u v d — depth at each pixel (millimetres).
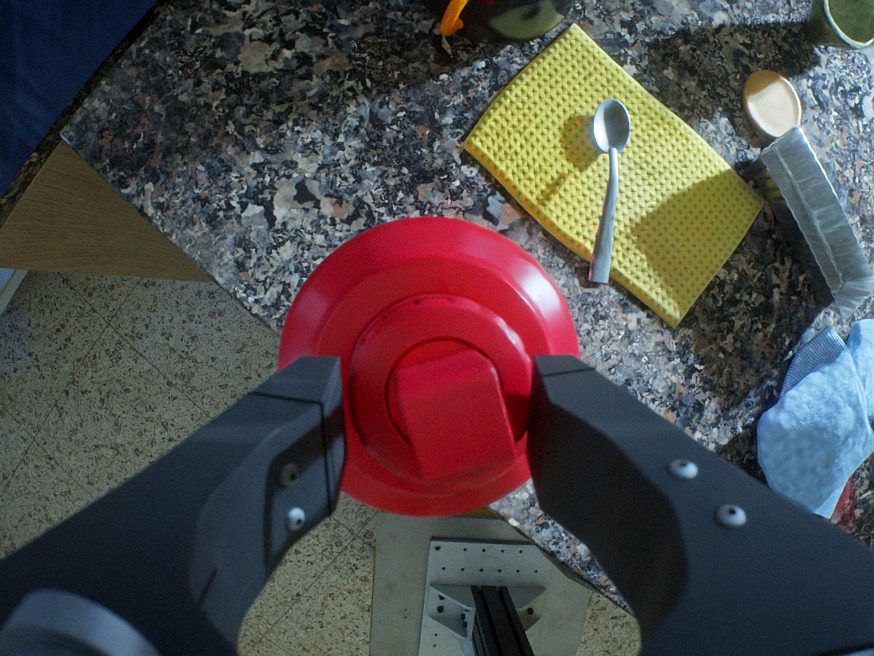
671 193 375
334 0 348
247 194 351
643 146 371
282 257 356
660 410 383
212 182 349
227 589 76
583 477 95
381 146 357
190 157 346
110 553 60
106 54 344
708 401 387
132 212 567
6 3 332
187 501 71
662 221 375
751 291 385
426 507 152
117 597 54
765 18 376
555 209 368
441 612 819
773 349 390
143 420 1242
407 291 141
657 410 383
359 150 356
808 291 390
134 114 341
